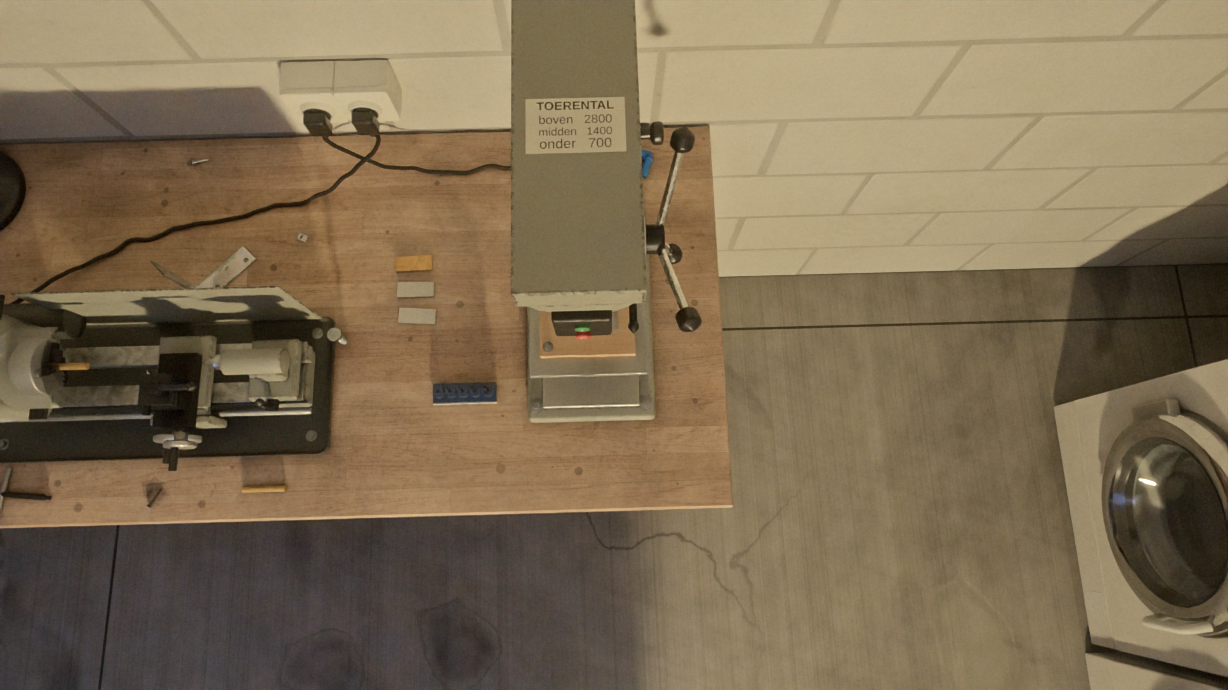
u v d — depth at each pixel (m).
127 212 1.360
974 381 2.202
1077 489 2.067
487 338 1.308
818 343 2.228
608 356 1.107
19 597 2.069
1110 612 1.941
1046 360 2.216
